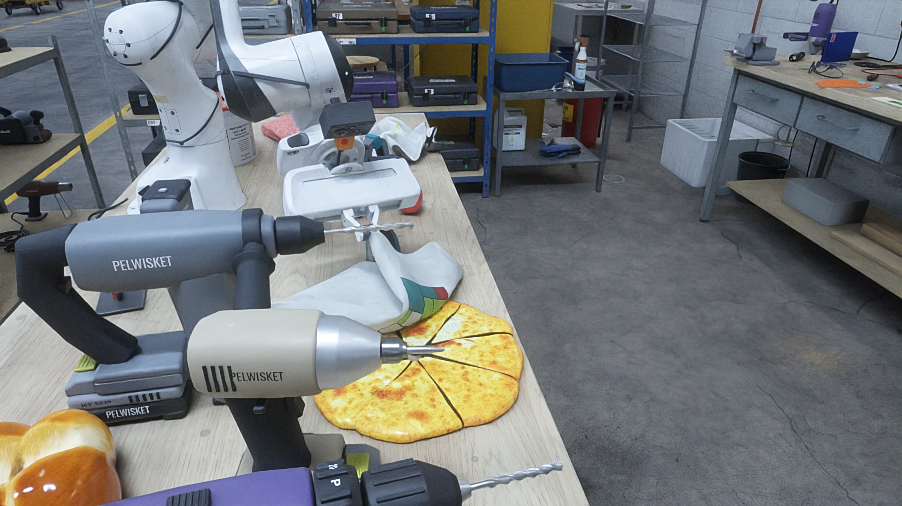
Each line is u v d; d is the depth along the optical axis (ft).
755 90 9.010
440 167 4.584
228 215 1.942
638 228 10.447
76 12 40.715
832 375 6.897
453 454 2.002
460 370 2.322
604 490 5.400
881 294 8.536
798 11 11.154
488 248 9.690
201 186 3.597
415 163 4.661
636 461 5.709
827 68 8.204
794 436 6.026
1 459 1.704
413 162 4.682
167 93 3.327
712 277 8.920
